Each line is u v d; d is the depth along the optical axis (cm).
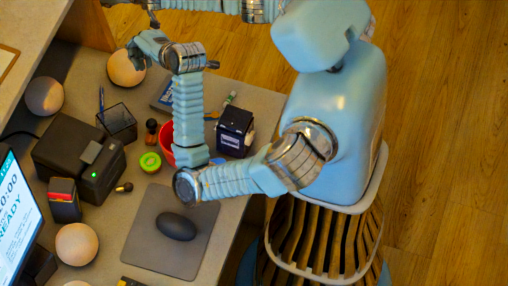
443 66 371.1
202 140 229.9
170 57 224.4
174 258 246.5
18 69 231.3
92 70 275.7
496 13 385.2
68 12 268.9
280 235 258.1
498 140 354.8
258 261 280.0
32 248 233.5
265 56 371.3
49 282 242.6
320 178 225.4
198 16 380.3
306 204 241.7
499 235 335.1
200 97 227.1
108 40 274.6
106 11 380.7
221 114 269.2
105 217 252.3
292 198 242.0
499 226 336.9
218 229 251.4
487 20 383.2
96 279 243.4
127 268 245.2
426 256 330.5
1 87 228.6
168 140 260.5
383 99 219.6
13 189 216.2
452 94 364.7
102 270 244.7
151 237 249.3
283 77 366.6
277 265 265.3
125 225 251.3
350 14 199.3
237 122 251.2
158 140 264.5
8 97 227.2
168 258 246.5
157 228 250.7
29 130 265.1
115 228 250.8
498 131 356.8
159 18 379.4
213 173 222.5
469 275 327.2
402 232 335.0
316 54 195.6
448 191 343.6
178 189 230.8
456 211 339.6
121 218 252.3
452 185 344.8
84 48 279.5
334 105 206.5
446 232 335.3
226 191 221.1
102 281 243.2
